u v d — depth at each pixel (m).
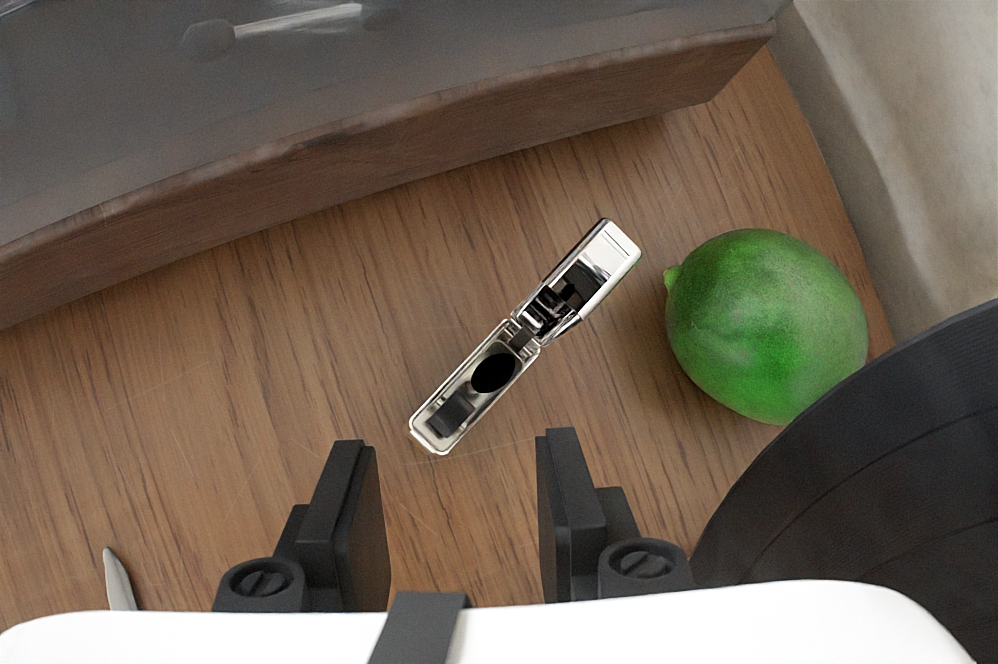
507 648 0.062
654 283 0.247
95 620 0.066
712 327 0.203
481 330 0.236
